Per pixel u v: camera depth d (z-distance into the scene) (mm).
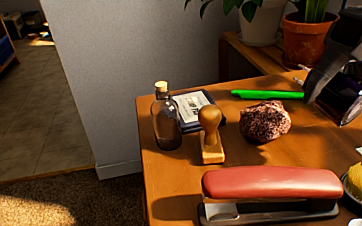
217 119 351
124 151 1366
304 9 716
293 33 702
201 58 1176
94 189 1375
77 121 1917
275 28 903
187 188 343
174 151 403
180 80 1213
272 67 777
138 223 1190
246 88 543
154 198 334
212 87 559
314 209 286
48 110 2082
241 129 399
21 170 1538
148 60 1136
